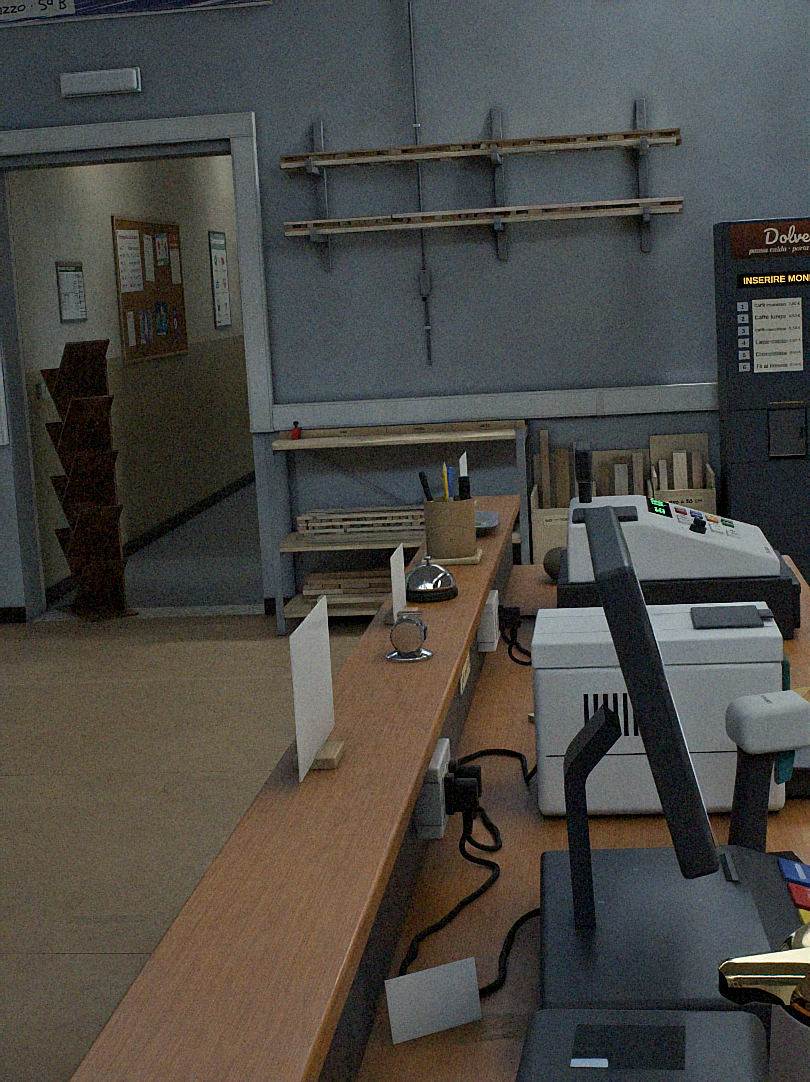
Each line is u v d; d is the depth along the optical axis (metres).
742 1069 1.002
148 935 4.086
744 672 1.861
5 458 8.109
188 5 7.650
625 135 7.369
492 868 1.776
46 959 3.969
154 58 7.715
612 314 7.656
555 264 7.650
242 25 7.644
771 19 7.366
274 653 7.197
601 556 1.313
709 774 1.884
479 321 7.733
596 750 1.409
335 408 7.817
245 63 7.670
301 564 8.012
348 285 7.778
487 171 7.619
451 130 7.609
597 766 1.898
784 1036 0.836
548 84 7.525
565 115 7.539
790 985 0.826
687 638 1.865
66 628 8.017
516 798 2.011
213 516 11.752
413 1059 1.347
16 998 3.752
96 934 4.111
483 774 2.116
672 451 7.709
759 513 7.037
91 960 3.949
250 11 7.629
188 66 7.703
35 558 8.389
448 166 7.637
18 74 7.802
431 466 7.868
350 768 1.632
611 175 7.557
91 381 8.257
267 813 1.506
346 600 7.578
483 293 7.710
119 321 10.179
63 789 5.360
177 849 4.714
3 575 8.206
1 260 8.063
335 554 7.990
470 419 7.754
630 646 1.251
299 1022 1.070
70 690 6.728
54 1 7.719
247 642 7.456
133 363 10.445
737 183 7.497
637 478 7.691
